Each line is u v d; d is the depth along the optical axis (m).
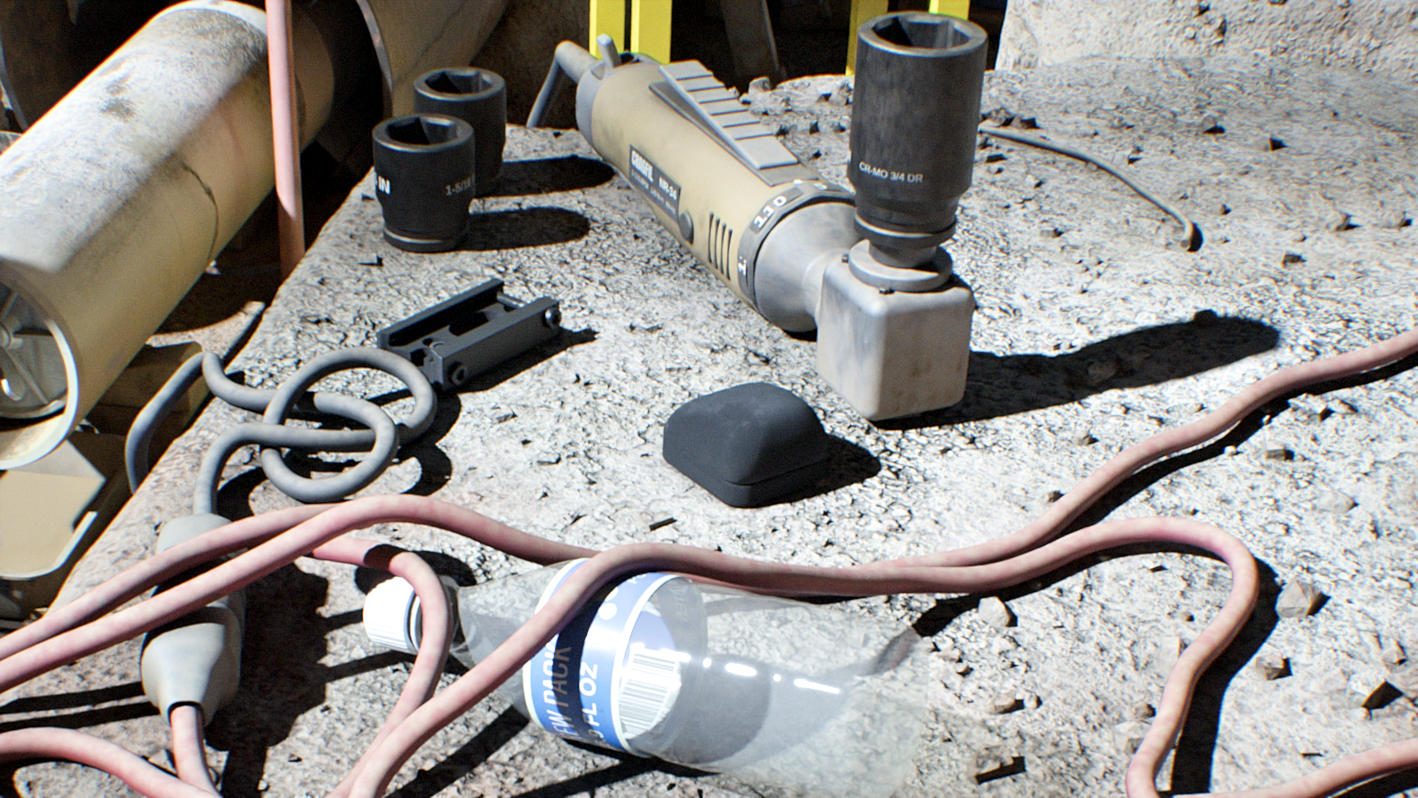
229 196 2.997
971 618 0.891
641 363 1.065
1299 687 0.862
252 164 3.074
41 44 3.384
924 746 0.819
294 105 3.011
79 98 2.932
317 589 0.895
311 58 3.307
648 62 1.225
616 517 0.947
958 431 1.015
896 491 0.971
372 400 1.027
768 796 0.792
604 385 1.046
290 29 2.996
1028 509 0.961
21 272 2.533
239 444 0.956
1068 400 1.046
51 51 3.414
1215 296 1.127
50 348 2.677
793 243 1.054
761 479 0.950
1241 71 1.462
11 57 3.294
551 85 1.344
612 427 1.014
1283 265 1.163
